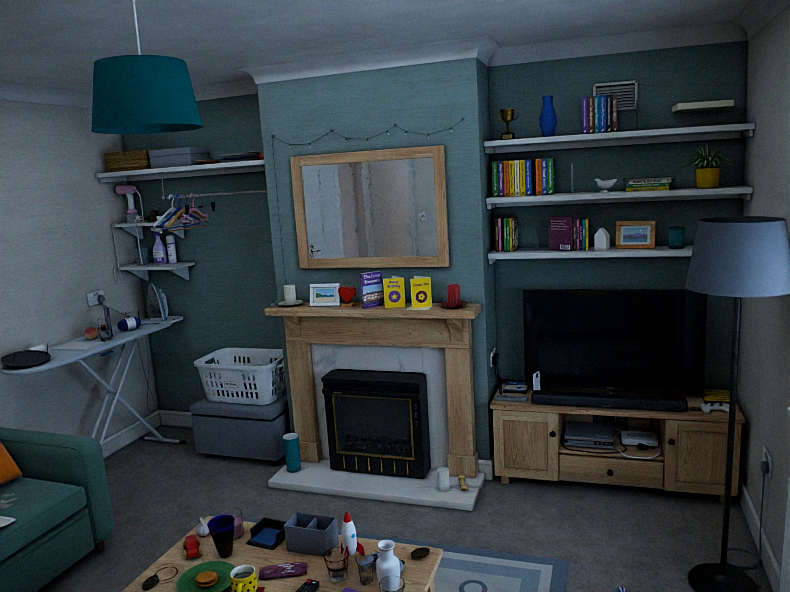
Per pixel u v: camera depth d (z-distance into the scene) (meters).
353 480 3.671
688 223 3.386
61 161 3.943
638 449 3.377
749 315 3.131
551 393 3.429
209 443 4.113
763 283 2.188
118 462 4.200
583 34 3.214
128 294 4.520
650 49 3.275
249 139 4.126
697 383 3.336
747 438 3.147
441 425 3.675
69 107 3.997
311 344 3.845
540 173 3.435
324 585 2.077
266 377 3.956
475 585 2.718
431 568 2.134
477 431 3.645
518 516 3.259
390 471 3.682
